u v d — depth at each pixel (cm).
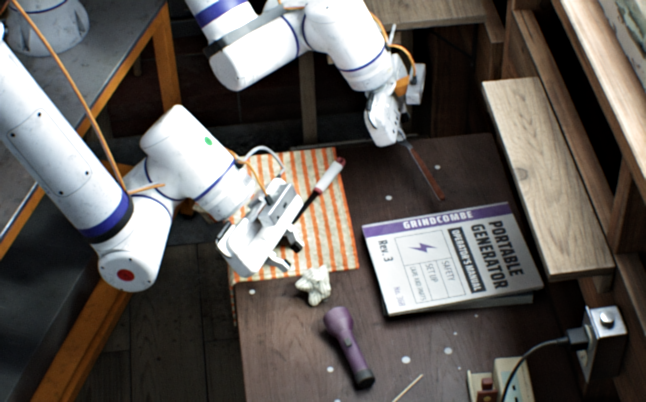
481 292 202.8
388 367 195.6
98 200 184.1
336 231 218.4
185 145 194.2
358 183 228.1
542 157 181.7
